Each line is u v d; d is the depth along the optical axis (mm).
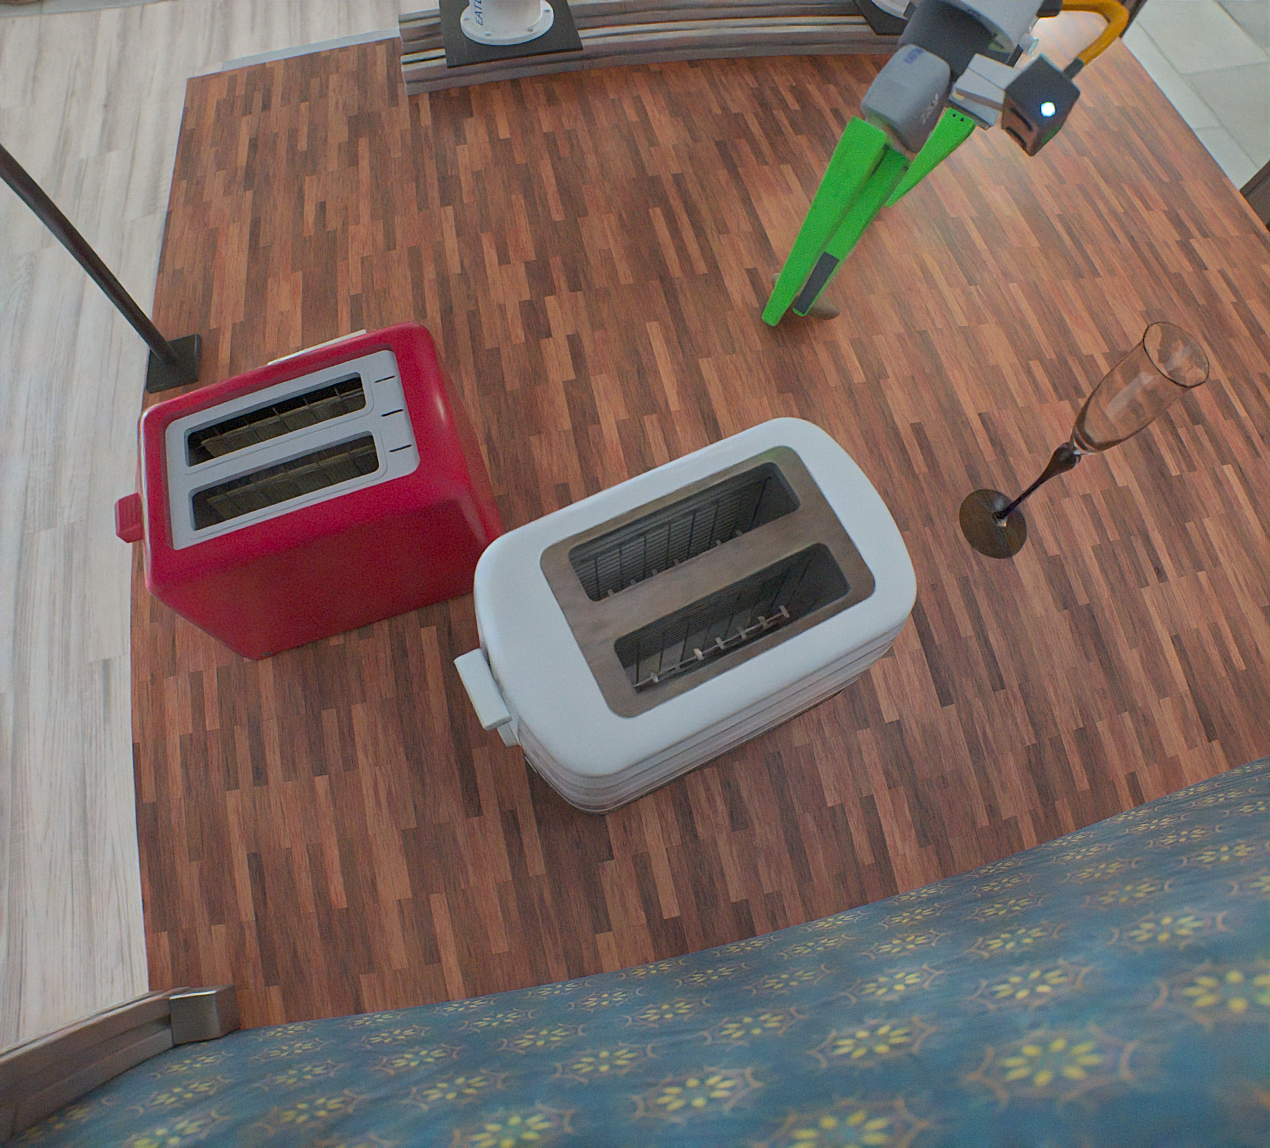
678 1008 388
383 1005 528
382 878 564
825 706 626
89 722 1432
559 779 443
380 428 500
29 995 1236
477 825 583
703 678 416
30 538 1576
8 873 1312
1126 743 618
